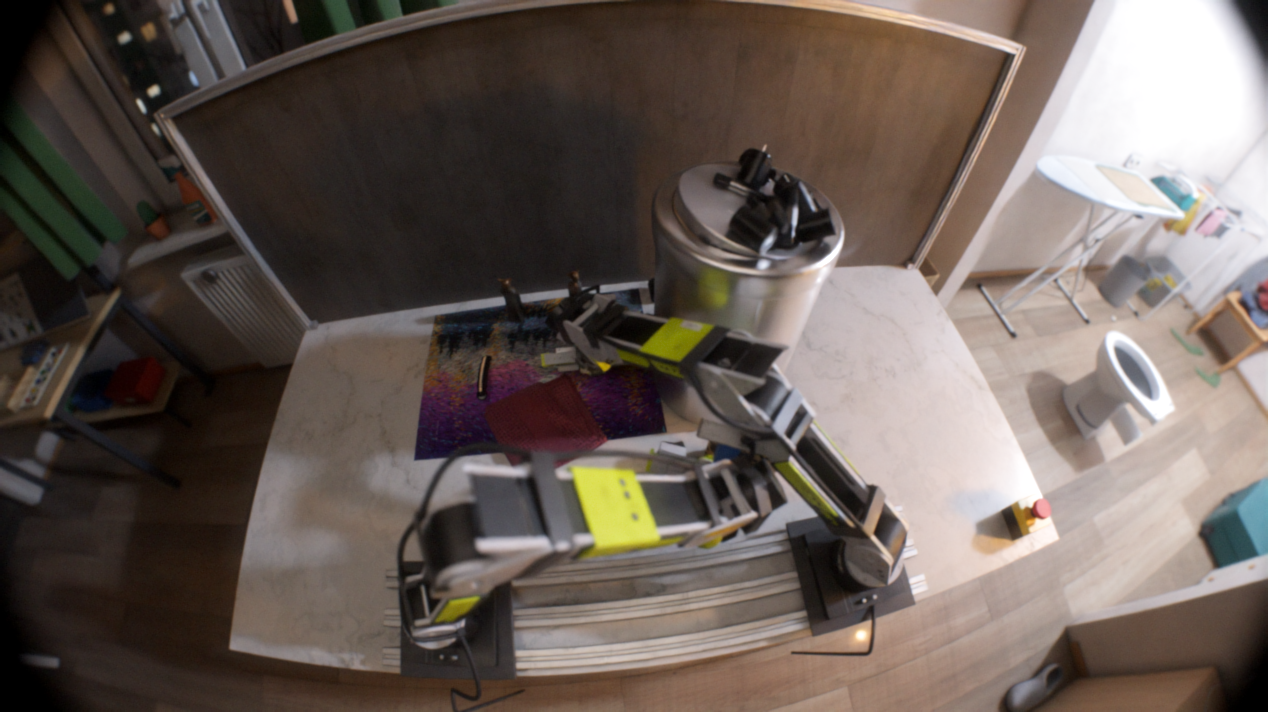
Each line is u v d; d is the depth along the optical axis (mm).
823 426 802
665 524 387
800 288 511
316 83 528
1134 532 1204
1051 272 2162
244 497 1380
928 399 831
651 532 362
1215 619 523
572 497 332
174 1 626
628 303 984
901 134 749
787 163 799
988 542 646
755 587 615
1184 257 2026
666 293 612
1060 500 1341
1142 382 1301
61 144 665
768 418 465
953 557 638
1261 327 1348
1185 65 956
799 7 549
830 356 898
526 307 981
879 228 960
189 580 1144
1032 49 955
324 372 880
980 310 1954
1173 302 2079
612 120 694
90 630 911
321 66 509
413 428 803
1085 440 1489
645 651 563
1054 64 897
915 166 815
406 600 416
